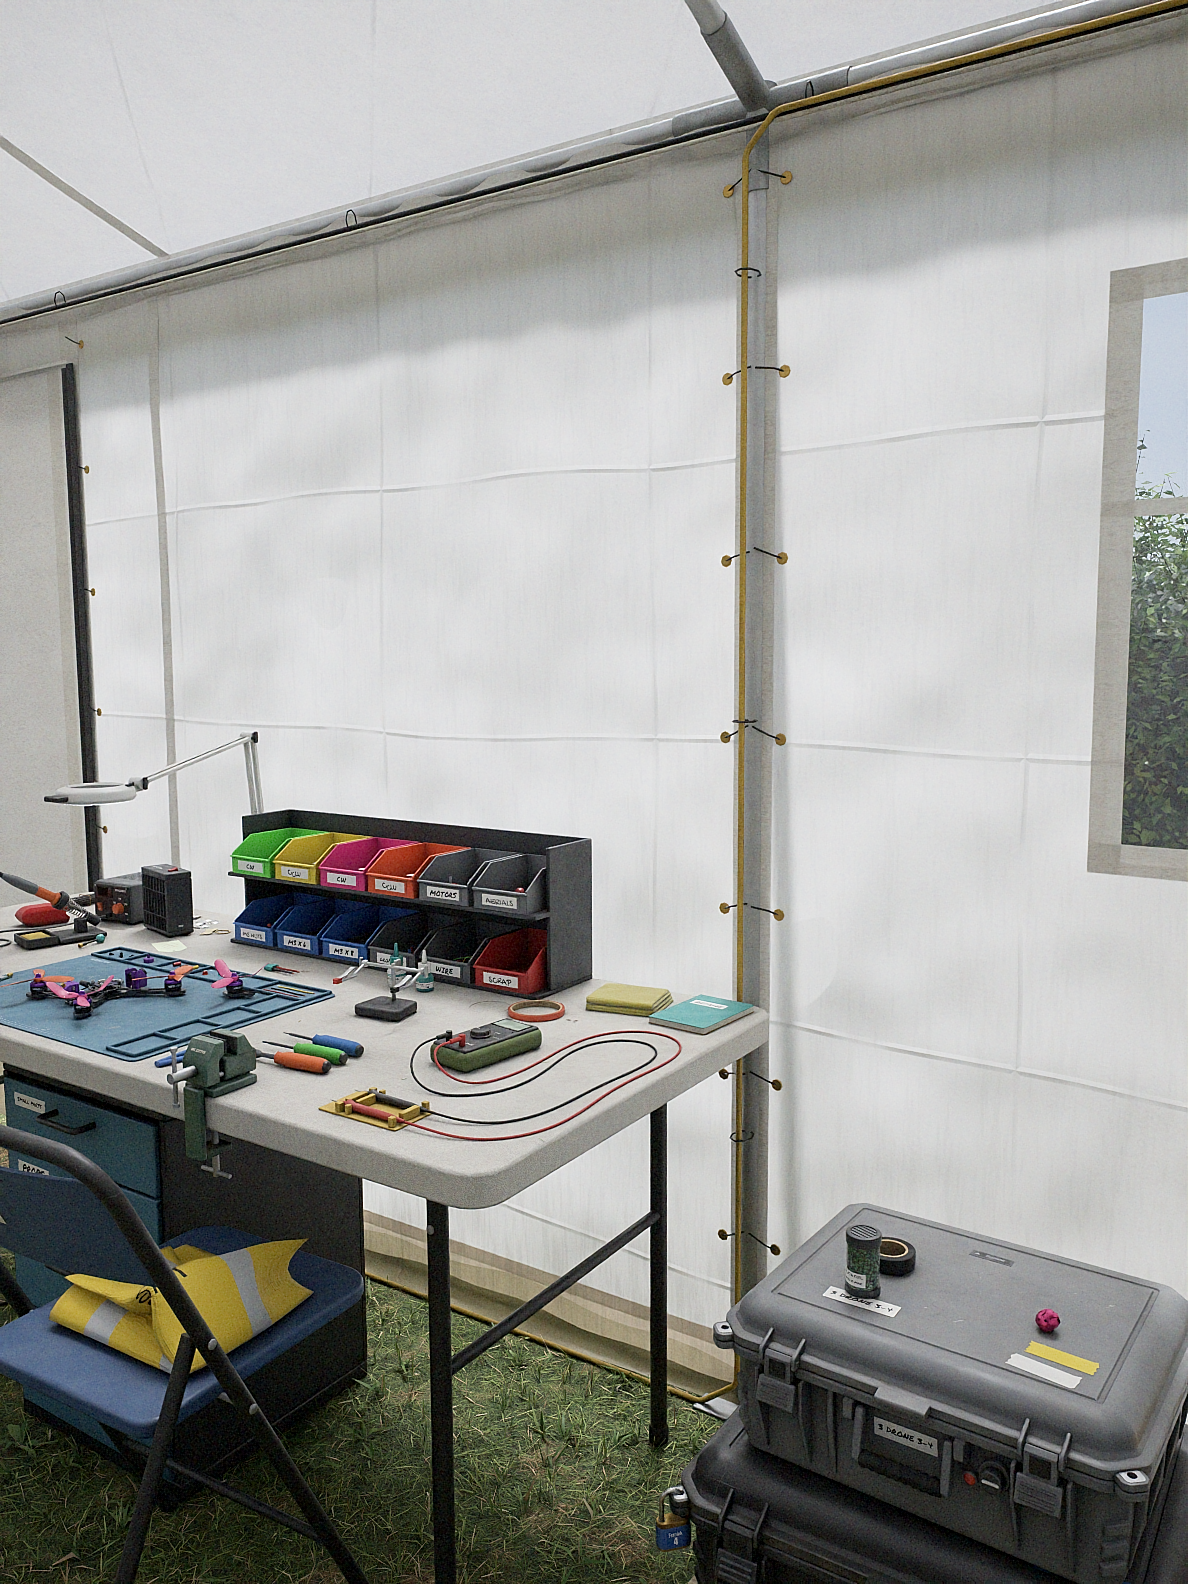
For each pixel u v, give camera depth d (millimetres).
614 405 2109
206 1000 2039
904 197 1806
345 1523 1844
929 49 1760
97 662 2993
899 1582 1300
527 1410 2143
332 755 2570
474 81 2059
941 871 1872
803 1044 2027
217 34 2058
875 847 1926
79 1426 2040
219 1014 1956
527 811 2299
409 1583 1749
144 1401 1434
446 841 2322
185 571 2782
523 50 1973
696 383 2022
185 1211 1887
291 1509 1900
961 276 1771
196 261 2655
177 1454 1906
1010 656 1782
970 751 1830
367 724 2503
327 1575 1765
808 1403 1376
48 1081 2008
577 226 2120
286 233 2497
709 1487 1430
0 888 3330
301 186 2427
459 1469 1990
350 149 2288
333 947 2286
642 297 2063
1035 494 1738
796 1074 2040
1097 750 1728
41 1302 2069
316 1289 1681
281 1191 2049
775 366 1941
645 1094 1641
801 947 2013
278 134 2281
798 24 1823
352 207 2451
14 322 2986
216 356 2657
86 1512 1897
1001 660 1790
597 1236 2303
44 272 2945
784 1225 2079
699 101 2009
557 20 1902
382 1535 1843
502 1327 1664
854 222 1846
